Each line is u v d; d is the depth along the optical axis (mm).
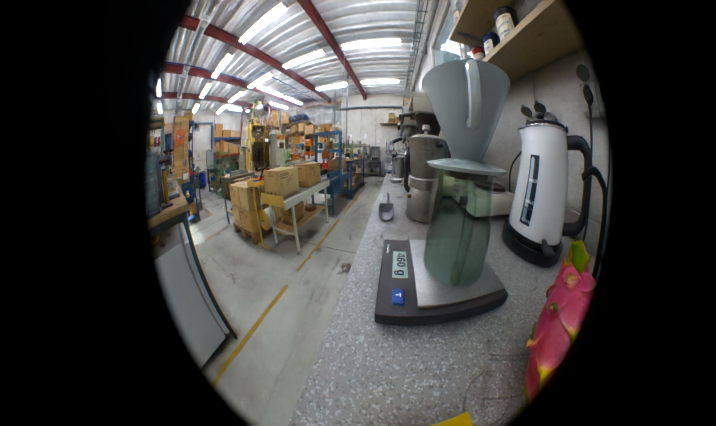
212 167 2754
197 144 2964
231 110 5097
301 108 7537
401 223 343
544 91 209
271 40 2166
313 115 7547
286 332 639
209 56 1089
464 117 114
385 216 372
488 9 315
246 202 1390
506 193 317
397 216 382
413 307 118
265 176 1346
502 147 535
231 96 3737
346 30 2646
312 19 1871
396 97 6893
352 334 104
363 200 3702
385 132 7208
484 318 96
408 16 2186
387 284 149
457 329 97
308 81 4984
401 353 86
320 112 7474
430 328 107
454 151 141
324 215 2730
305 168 1928
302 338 647
